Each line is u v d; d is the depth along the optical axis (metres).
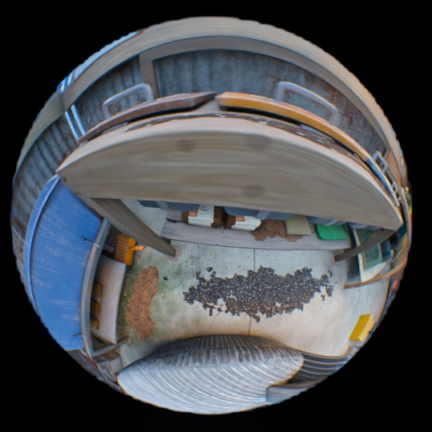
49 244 0.130
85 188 0.131
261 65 0.191
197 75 0.271
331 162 0.059
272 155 0.072
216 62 0.209
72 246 0.239
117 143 0.070
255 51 0.097
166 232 0.614
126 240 0.773
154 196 0.135
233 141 0.068
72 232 0.244
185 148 0.077
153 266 0.686
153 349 0.375
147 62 0.129
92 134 0.102
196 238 0.595
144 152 0.080
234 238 0.592
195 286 0.628
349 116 0.179
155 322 0.491
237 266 0.688
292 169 0.078
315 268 0.626
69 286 0.180
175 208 0.327
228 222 0.554
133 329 0.438
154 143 0.073
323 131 0.078
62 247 0.190
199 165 0.090
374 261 0.260
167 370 0.139
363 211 0.088
